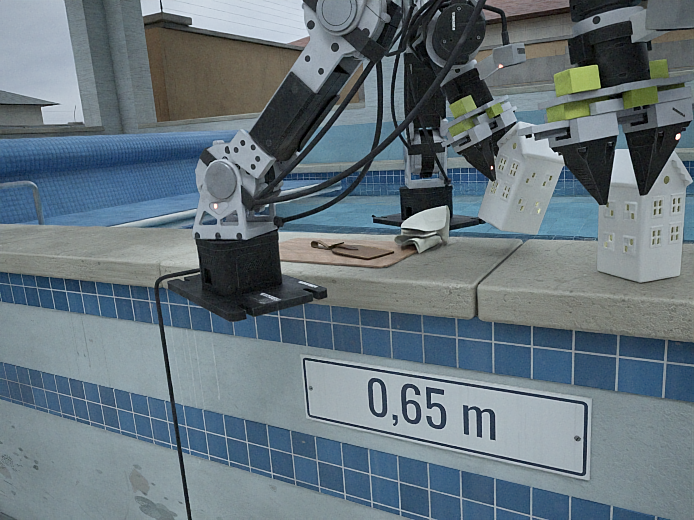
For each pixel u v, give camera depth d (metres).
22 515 1.447
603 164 0.499
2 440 1.409
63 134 4.453
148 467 1.139
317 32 0.573
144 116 4.887
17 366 1.291
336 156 3.965
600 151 0.491
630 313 0.612
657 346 0.627
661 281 0.648
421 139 1.070
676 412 0.635
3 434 1.400
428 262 0.818
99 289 1.083
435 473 0.806
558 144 0.503
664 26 0.420
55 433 1.281
